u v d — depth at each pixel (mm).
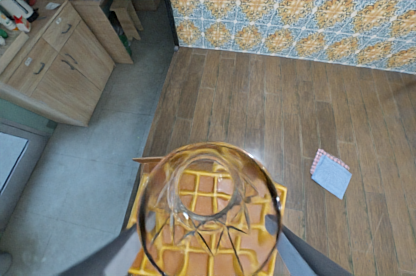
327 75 690
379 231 468
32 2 1176
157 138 607
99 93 1709
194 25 662
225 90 676
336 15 528
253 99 655
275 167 553
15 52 975
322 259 60
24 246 1261
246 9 566
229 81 692
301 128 602
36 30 1064
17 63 956
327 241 465
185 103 659
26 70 1011
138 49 2045
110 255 63
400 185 514
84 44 1423
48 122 1580
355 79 678
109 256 62
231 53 753
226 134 603
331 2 495
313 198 511
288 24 590
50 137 1625
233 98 660
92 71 1567
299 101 646
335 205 500
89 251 1240
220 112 638
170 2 581
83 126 1650
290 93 661
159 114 644
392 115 609
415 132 580
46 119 1560
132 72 1904
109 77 1890
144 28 2195
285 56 732
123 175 1458
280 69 709
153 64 1938
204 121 626
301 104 640
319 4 507
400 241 455
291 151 571
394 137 576
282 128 605
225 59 740
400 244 453
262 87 676
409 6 461
